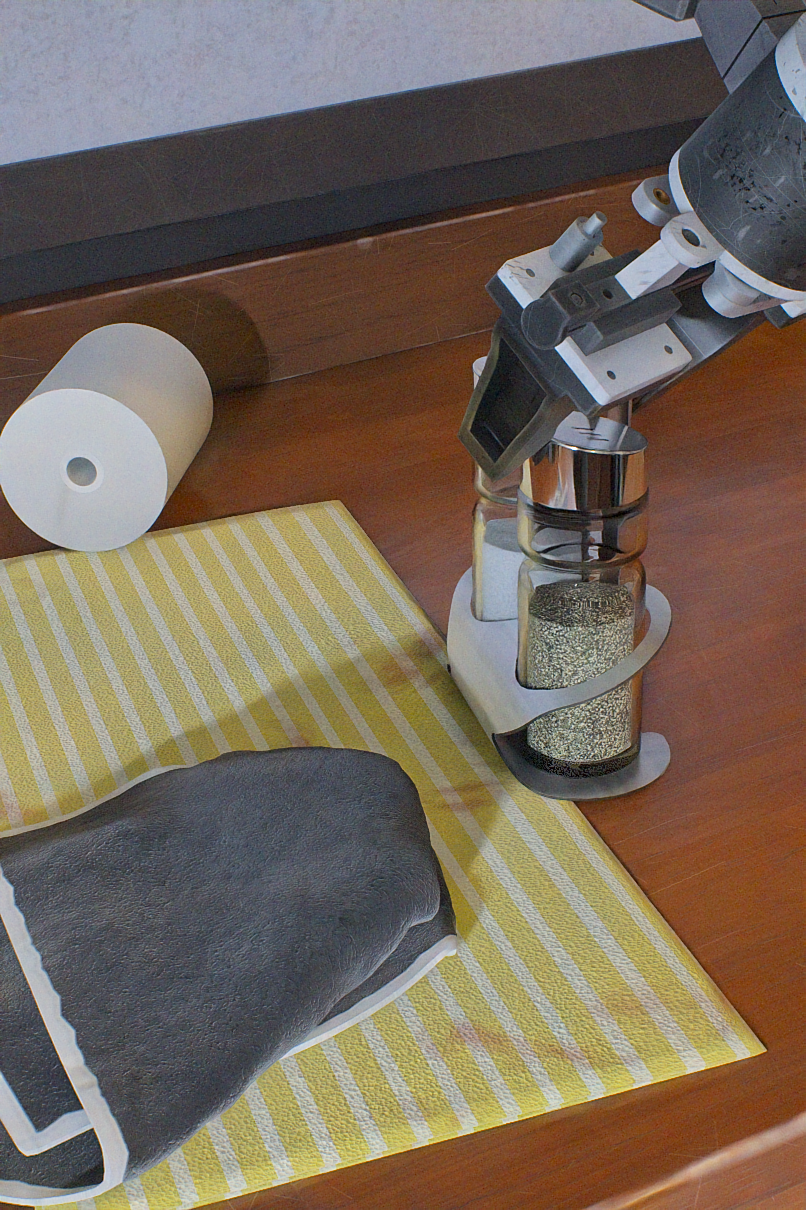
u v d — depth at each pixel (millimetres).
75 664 758
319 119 975
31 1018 557
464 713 714
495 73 1017
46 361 941
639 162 1077
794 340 1016
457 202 1034
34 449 824
